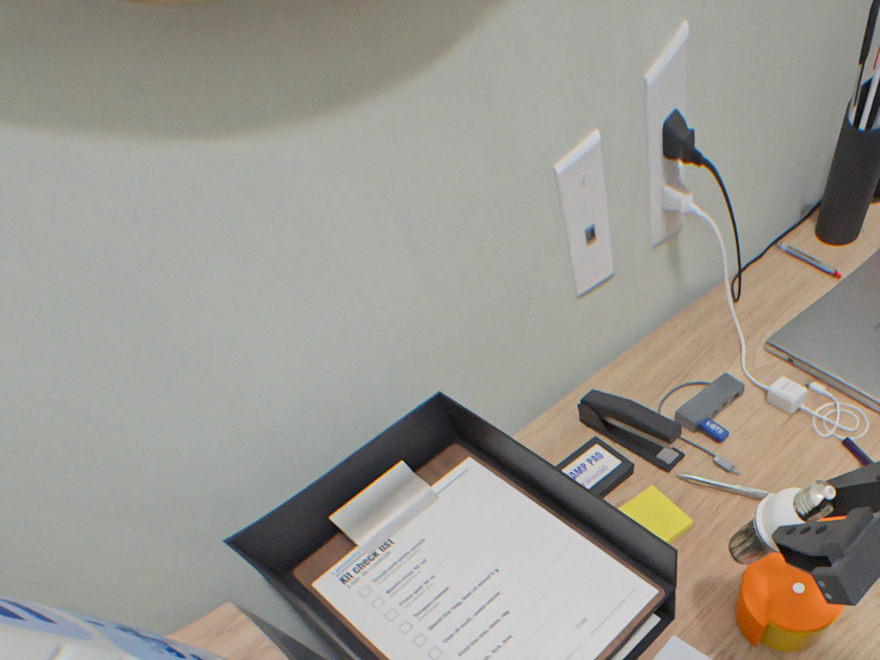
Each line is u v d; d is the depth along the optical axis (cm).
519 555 50.6
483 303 54.1
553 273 58.6
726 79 65.8
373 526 50.5
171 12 38.0
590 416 65.4
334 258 43.4
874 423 68.2
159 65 38.0
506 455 52.8
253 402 44.2
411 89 43.9
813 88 79.4
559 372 69.2
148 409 41.5
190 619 50.8
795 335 72.7
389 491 51.9
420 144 44.8
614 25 53.7
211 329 41.2
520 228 52.7
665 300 76.7
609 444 66.4
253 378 43.5
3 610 32.4
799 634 49.9
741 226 80.1
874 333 73.1
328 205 42.3
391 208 44.6
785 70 73.4
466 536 51.6
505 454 52.7
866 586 29.3
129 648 34.6
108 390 40.4
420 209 45.9
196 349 41.2
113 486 42.8
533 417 70.6
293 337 43.8
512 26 47.7
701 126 65.1
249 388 43.6
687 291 79.4
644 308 74.3
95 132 37.5
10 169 36.9
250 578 52.3
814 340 72.3
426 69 44.3
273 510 45.9
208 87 38.8
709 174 69.4
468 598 48.6
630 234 63.9
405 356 51.0
